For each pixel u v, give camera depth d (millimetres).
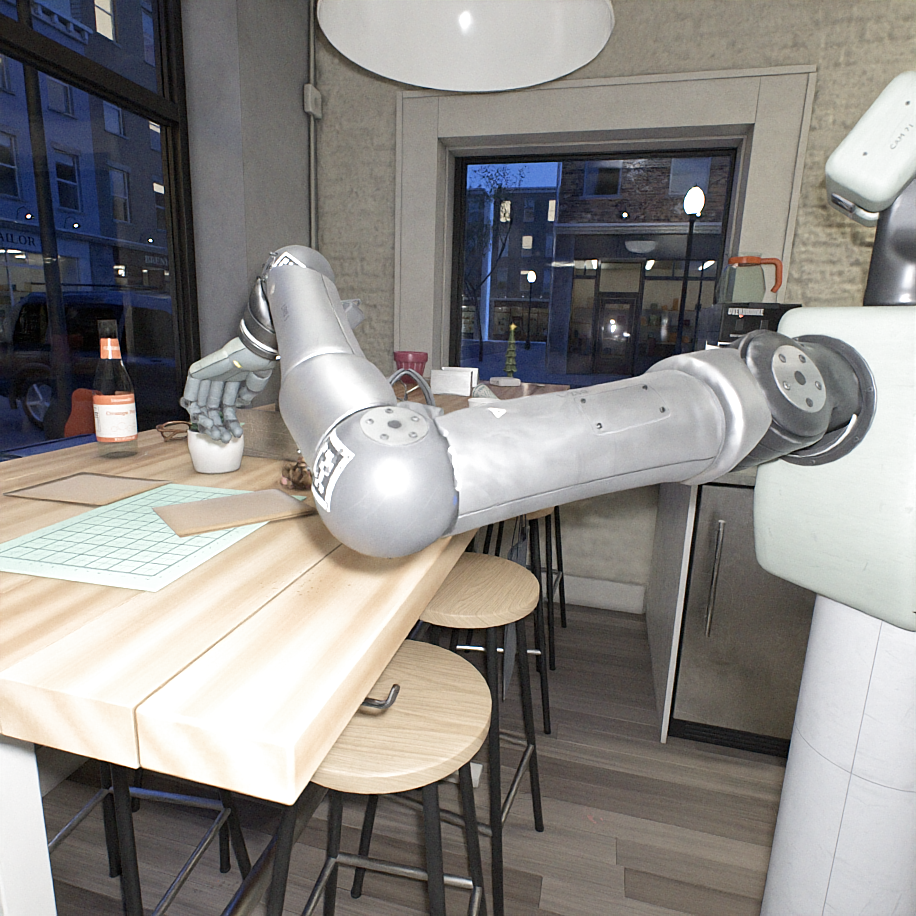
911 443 492
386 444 332
